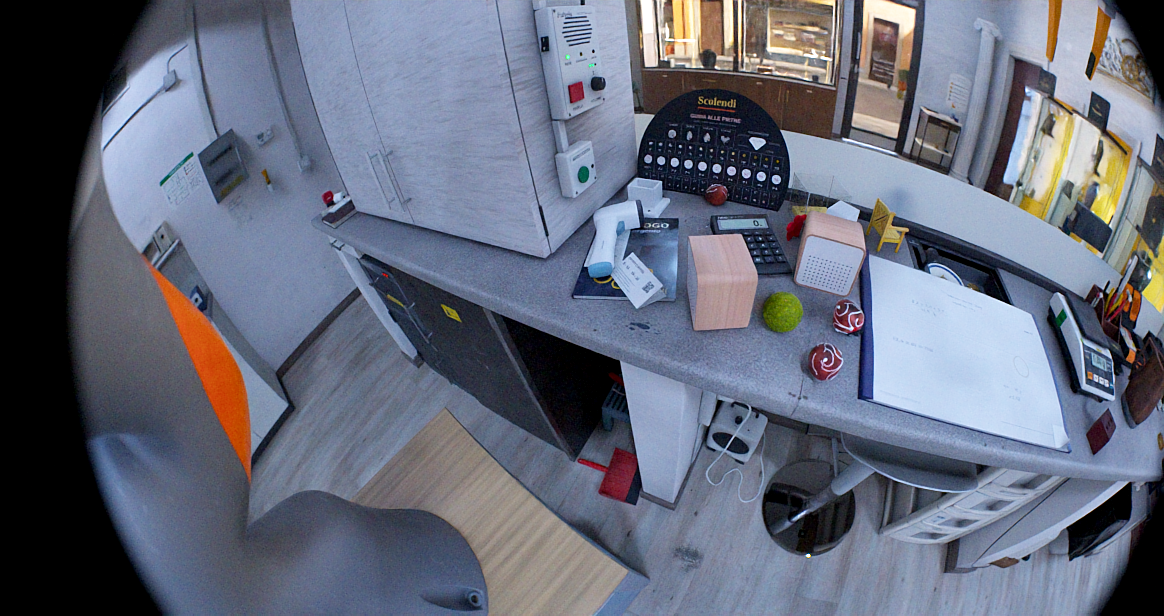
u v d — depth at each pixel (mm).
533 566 325
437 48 393
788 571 902
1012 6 1094
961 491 375
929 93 2871
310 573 122
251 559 79
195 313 89
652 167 800
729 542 1026
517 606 285
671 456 785
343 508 209
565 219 631
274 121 1237
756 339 466
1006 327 391
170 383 51
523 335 841
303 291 1802
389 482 397
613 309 533
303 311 1824
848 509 1013
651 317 515
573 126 570
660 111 740
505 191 540
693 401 707
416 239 768
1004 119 2113
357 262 1266
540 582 310
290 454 1247
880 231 572
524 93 442
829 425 386
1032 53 1104
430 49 399
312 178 1668
